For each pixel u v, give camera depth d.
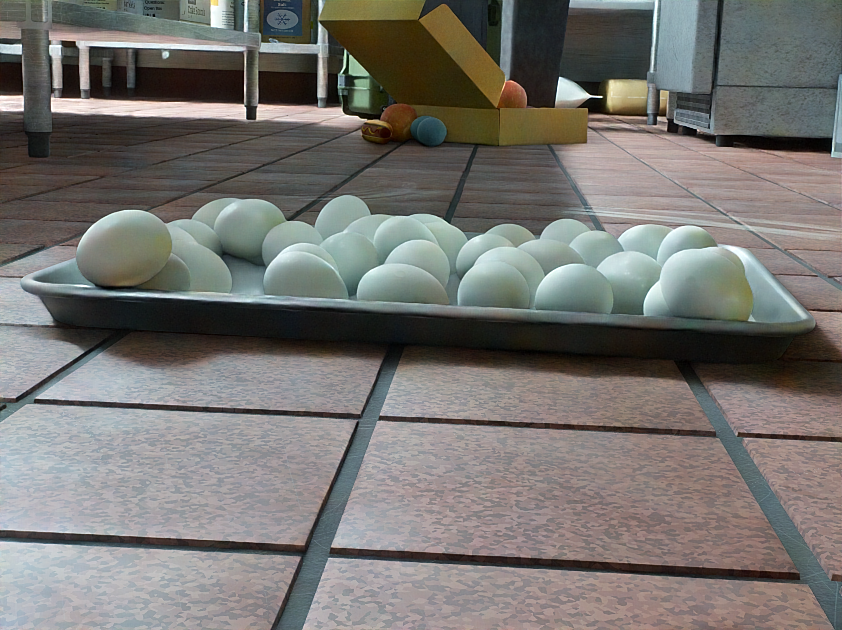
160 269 0.707
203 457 0.488
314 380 0.614
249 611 0.352
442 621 0.349
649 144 2.907
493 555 0.400
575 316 0.667
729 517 0.440
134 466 0.475
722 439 0.545
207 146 2.342
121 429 0.522
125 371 0.620
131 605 0.354
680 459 0.506
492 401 0.585
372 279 0.706
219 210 0.966
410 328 0.691
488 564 0.398
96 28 2.137
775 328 0.656
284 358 0.658
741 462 0.513
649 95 4.068
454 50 2.530
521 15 4.089
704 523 0.433
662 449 0.519
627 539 0.416
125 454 0.489
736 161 2.396
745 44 2.806
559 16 4.181
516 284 0.717
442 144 2.656
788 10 2.786
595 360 0.677
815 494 0.468
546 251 0.811
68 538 0.408
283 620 0.353
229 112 4.060
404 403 0.577
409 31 2.504
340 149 2.382
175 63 5.552
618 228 1.273
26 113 1.926
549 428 0.553
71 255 0.982
